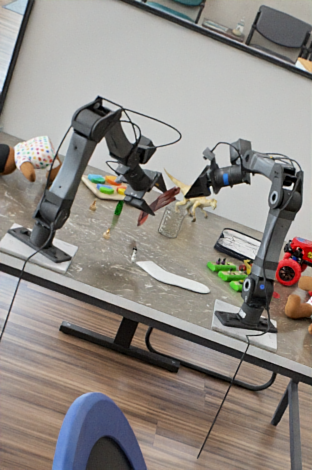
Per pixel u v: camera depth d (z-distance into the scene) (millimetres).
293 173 2798
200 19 9861
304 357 2837
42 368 3711
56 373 3719
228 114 3510
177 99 3492
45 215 2725
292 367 2794
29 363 3707
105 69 3455
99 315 4284
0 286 4164
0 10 8868
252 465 3681
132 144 2895
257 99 3483
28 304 4119
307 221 3675
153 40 3406
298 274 3258
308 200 3639
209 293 2982
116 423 2161
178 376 4072
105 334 4150
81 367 3830
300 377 2818
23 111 3529
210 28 9425
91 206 3209
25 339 3853
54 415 3464
